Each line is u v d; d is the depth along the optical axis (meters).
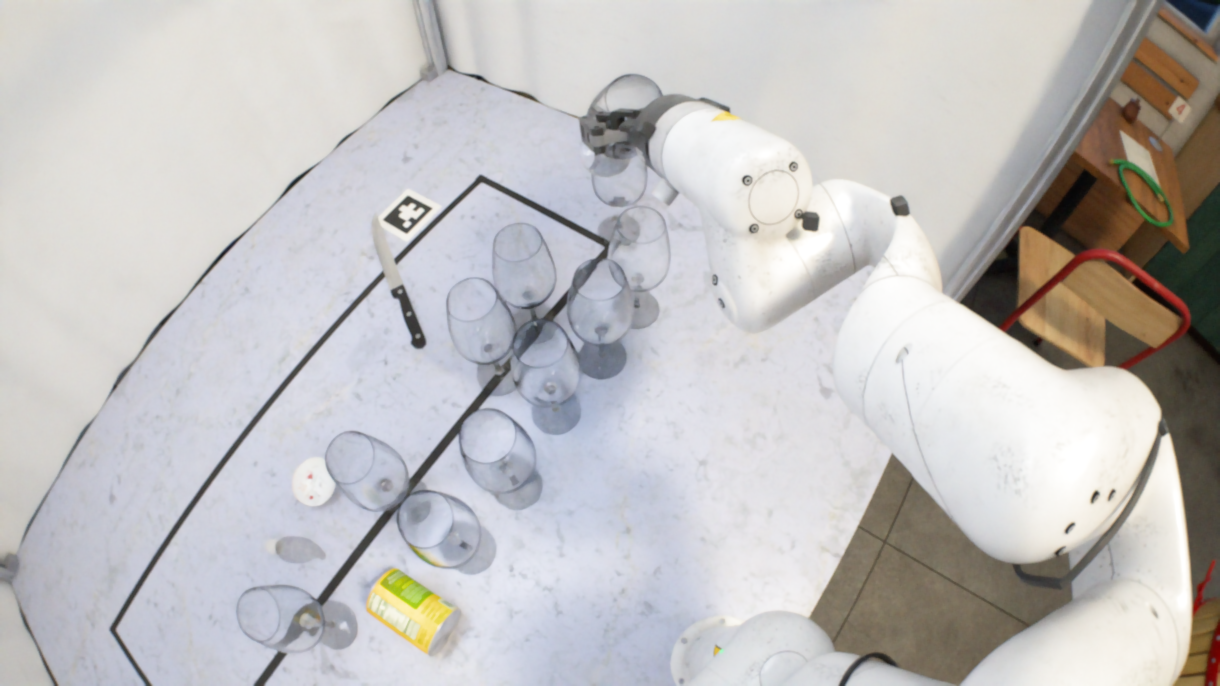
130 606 0.655
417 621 0.626
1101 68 0.418
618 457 0.805
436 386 0.853
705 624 0.688
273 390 0.846
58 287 0.643
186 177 0.816
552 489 0.783
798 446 0.810
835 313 0.913
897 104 0.707
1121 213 1.671
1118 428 0.172
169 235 0.844
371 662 0.662
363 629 0.683
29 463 0.669
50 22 0.412
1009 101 0.572
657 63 0.901
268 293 0.934
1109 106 1.268
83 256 0.677
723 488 0.783
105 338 0.783
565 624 0.698
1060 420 0.174
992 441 0.191
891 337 0.259
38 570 0.651
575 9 0.896
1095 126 1.194
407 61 1.138
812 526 0.756
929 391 0.229
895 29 0.609
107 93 0.578
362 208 1.021
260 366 0.866
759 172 0.341
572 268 0.950
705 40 0.811
